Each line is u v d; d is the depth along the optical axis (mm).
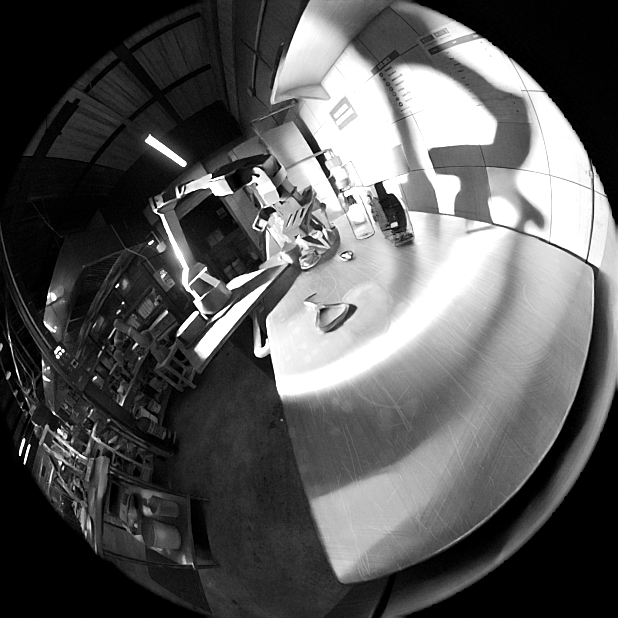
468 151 236
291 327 383
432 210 531
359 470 133
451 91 120
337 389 225
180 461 1104
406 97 244
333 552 63
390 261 381
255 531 499
